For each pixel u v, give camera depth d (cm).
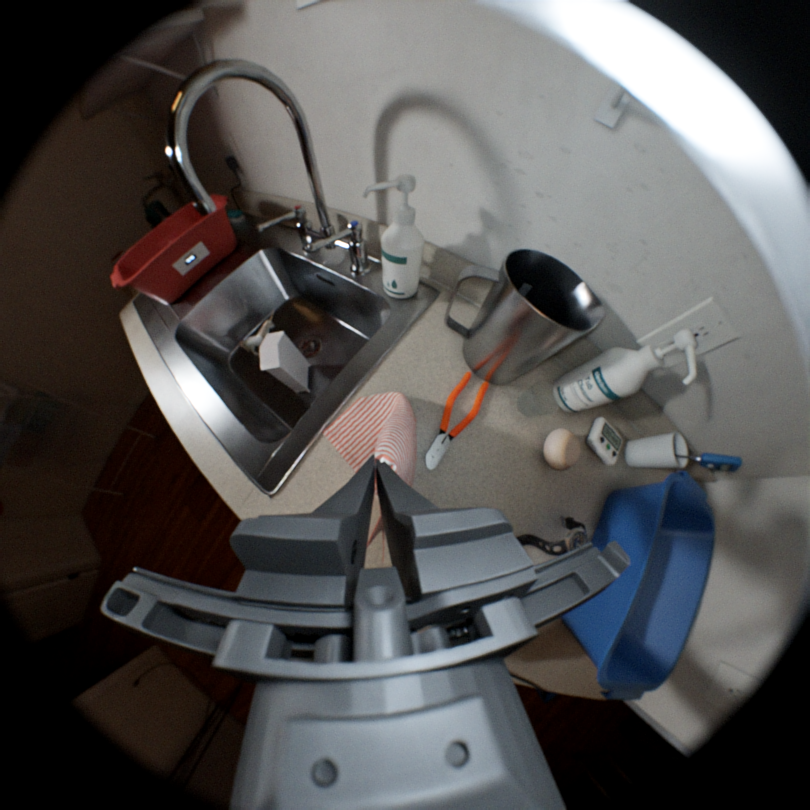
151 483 94.0
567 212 17.8
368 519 8.7
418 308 38.0
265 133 24.1
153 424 106.8
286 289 56.8
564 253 22.4
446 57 8.6
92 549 63.5
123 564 70.1
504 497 28.7
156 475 96.4
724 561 14.5
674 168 6.9
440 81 11.2
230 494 25.8
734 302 9.7
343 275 39.8
